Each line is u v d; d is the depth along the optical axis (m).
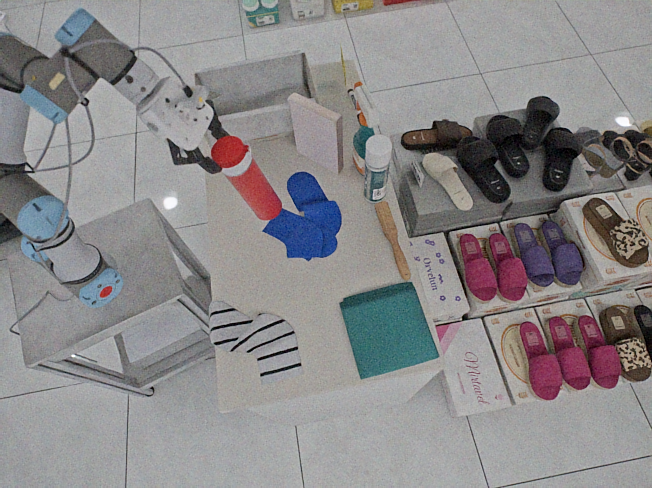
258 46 2.411
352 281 0.945
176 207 1.956
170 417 1.553
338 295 0.932
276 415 1.116
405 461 1.453
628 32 2.317
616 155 1.549
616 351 1.401
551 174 1.492
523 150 1.596
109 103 2.270
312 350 0.882
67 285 0.863
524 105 2.125
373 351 0.859
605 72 2.196
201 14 2.561
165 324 1.450
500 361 1.481
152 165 2.071
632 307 1.542
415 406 1.529
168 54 2.418
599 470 1.414
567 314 1.542
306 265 0.968
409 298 0.908
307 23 2.478
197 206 1.953
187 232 1.895
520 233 1.526
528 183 1.530
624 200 1.495
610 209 1.426
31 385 1.629
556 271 1.452
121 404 1.582
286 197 1.052
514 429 1.481
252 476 1.456
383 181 0.952
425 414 1.516
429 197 1.480
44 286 1.089
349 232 1.000
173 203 1.967
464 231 1.591
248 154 0.805
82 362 1.178
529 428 1.480
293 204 1.042
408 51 2.335
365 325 0.884
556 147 1.492
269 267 0.970
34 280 1.097
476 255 1.499
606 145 1.724
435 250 1.558
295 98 0.944
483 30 2.380
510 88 2.180
